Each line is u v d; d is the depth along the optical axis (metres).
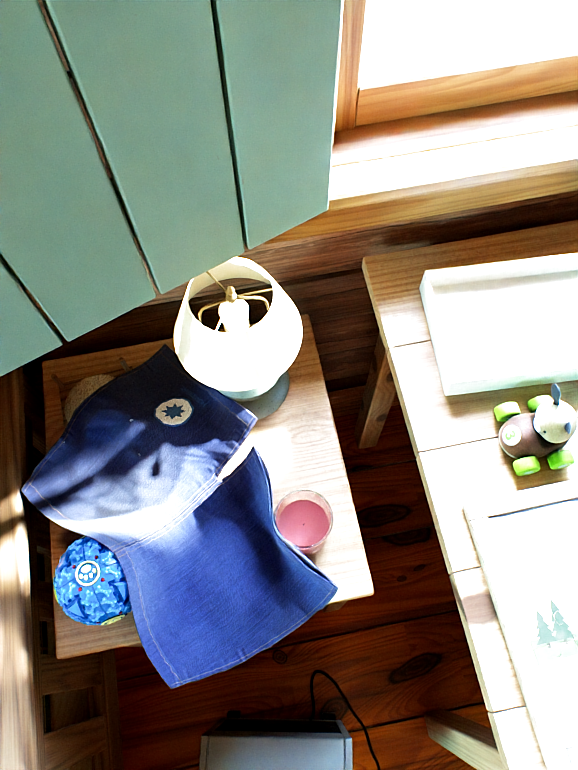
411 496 1.527
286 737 1.046
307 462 0.947
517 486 0.795
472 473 0.803
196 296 1.025
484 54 0.765
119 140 0.498
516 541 0.759
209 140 0.549
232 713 1.327
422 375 0.857
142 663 1.396
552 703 0.691
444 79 0.760
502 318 0.884
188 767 1.318
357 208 0.845
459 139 0.796
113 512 0.893
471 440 0.820
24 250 0.539
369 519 1.508
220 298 1.062
